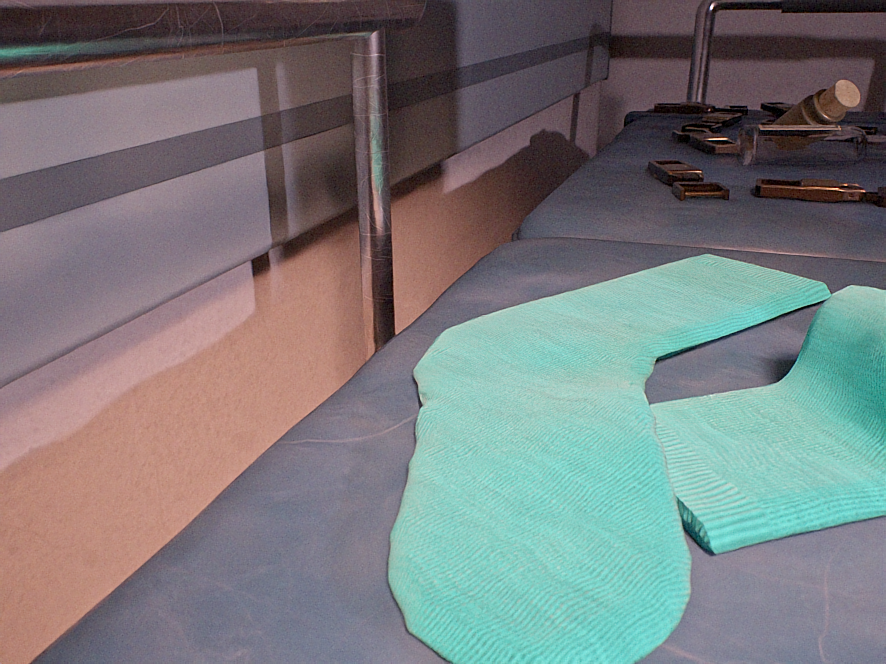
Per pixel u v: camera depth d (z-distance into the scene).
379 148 0.460
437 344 0.322
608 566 0.195
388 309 0.495
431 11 0.742
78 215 0.379
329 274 0.664
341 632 0.189
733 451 0.244
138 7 0.272
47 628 0.420
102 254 0.396
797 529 0.215
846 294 0.273
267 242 0.531
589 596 0.186
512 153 1.123
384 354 0.342
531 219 0.558
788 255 0.459
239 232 0.501
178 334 0.493
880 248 0.477
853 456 0.240
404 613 0.190
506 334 0.325
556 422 0.251
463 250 0.974
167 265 0.441
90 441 0.434
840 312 0.265
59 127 0.363
